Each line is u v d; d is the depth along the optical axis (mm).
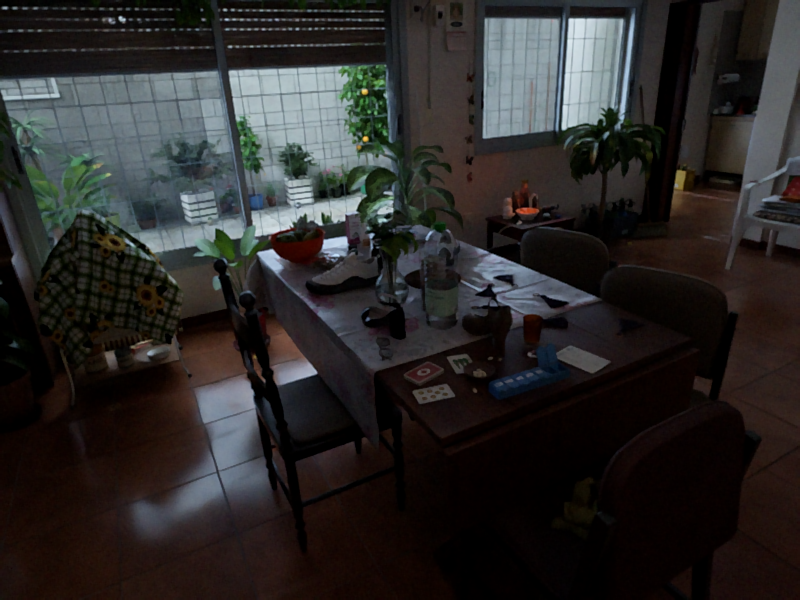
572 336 1561
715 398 1749
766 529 1792
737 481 1138
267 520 1937
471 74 3948
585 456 1395
